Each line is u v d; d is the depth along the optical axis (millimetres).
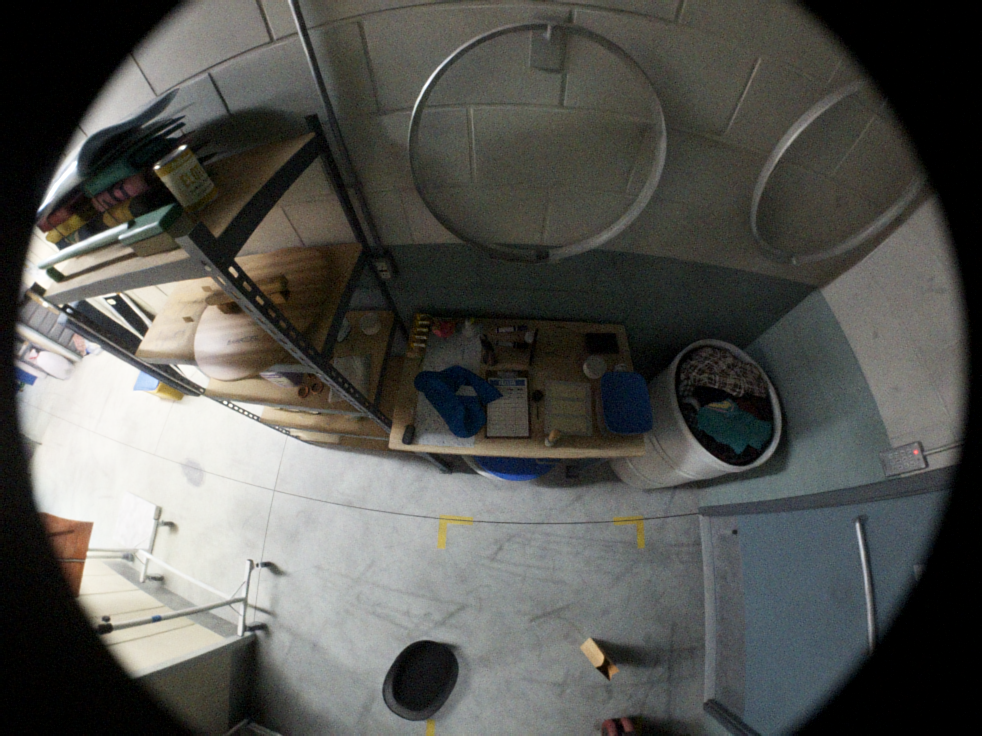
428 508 1602
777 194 565
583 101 481
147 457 1650
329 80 433
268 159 458
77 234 341
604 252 866
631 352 1404
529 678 1133
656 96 414
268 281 643
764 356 1140
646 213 715
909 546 392
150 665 548
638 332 1244
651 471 1291
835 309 745
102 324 1076
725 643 1045
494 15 346
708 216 684
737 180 567
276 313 480
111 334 572
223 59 339
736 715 761
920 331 430
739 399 980
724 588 1198
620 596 1330
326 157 556
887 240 507
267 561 1352
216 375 599
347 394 784
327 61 397
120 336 1209
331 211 749
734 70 352
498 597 1362
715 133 480
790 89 340
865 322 622
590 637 1230
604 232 770
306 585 1348
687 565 1376
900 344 497
